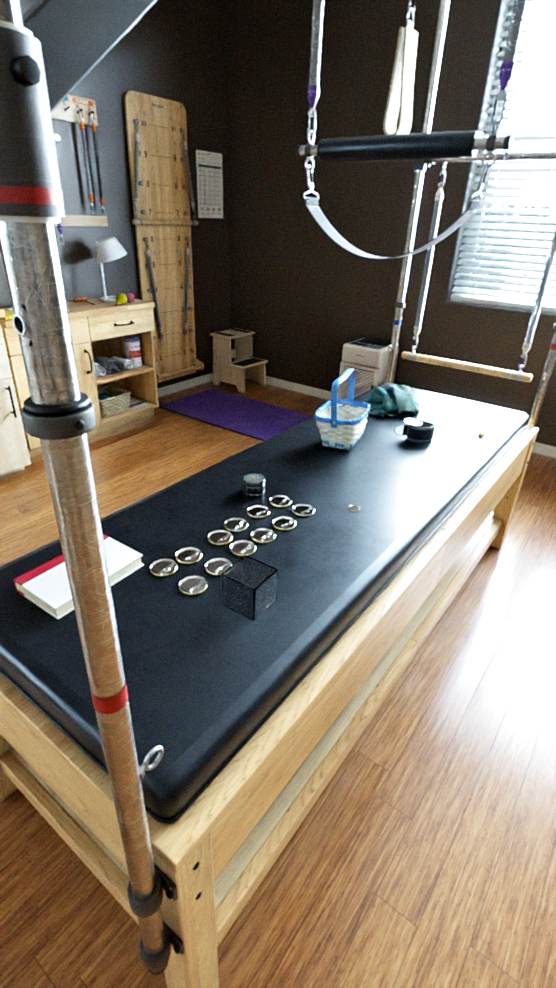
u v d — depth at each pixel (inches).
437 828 49.73
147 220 134.95
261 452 64.58
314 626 37.56
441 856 47.55
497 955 41.26
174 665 33.85
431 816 50.71
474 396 136.61
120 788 21.48
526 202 116.45
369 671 45.88
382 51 119.84
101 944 41.02
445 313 133.19
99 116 119.34
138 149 126.61
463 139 43.28
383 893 44.78
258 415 148.81
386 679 57.69
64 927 41.91
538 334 122.09
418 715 61.00
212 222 156.75
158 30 124.15
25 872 45.26
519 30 39.12
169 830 27.26
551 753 57.21
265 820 43.82
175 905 28.29
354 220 138.51
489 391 133.80
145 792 27.24
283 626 37.41
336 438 64.89
